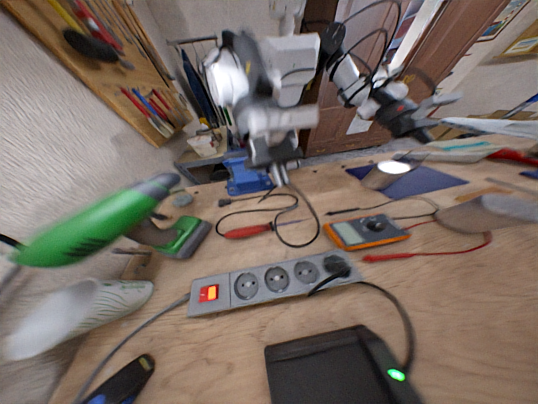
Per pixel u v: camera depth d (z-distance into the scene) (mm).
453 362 143
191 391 148
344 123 1586
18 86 231
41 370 173
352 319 177
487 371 136
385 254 234
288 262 212
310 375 141
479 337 153
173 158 647
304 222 307
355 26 915
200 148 581
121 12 501
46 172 231
